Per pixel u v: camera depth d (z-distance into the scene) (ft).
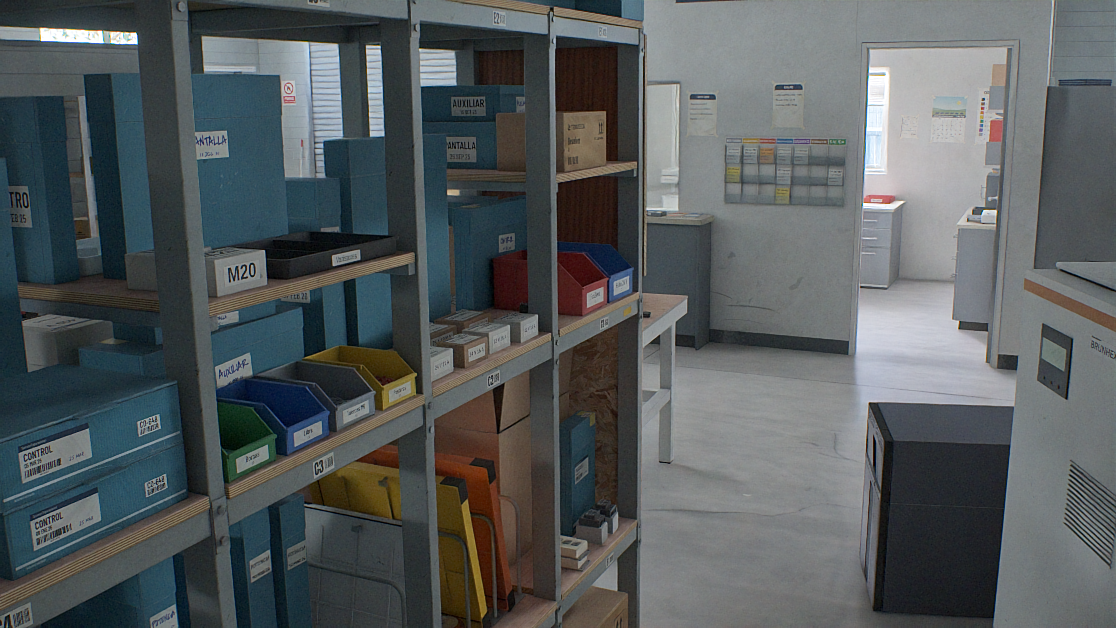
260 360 5.659
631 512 9.412
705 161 23.756
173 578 5.430
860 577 12.470
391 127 5.693
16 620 3.597
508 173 7.521
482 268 8.183
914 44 21.320
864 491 12.684
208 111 5.323
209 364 4.382
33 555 3.692
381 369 5.968
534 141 7.225
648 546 13.454
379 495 7.345
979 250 24.933
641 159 8.781
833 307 23.129
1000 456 10.989
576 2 8.225
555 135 7.242
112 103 4.786
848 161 22.373
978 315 25.232
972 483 11.101
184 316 4.295
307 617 6.512
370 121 40.162
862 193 22.468
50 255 4.853
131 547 4.066
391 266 5.579
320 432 5.137
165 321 4.349
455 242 8.056
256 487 4.717
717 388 20.685
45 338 5.162
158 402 4.202
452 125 8.013
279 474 4.828
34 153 4.768
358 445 5.416
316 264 5.090
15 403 3.972
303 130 41.839
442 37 7.389
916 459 11.154
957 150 31.371
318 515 7.145
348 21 5.692
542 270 7.394
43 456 3.709
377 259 5.517
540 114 7.166
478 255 8.108
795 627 11.319
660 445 16.476
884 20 21.487
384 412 5.596
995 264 21.788
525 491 8.612
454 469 7.460
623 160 8.790
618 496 9.438
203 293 4.317
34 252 4.896
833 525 14.009
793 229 23.182
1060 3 29.359
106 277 5.034
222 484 4.508
